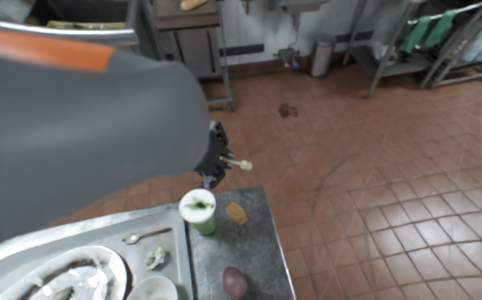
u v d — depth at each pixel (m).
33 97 0.123
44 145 0.122
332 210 1.768
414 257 1.576
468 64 2.592
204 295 0.647
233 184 1.896
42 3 1.756
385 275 1.510
